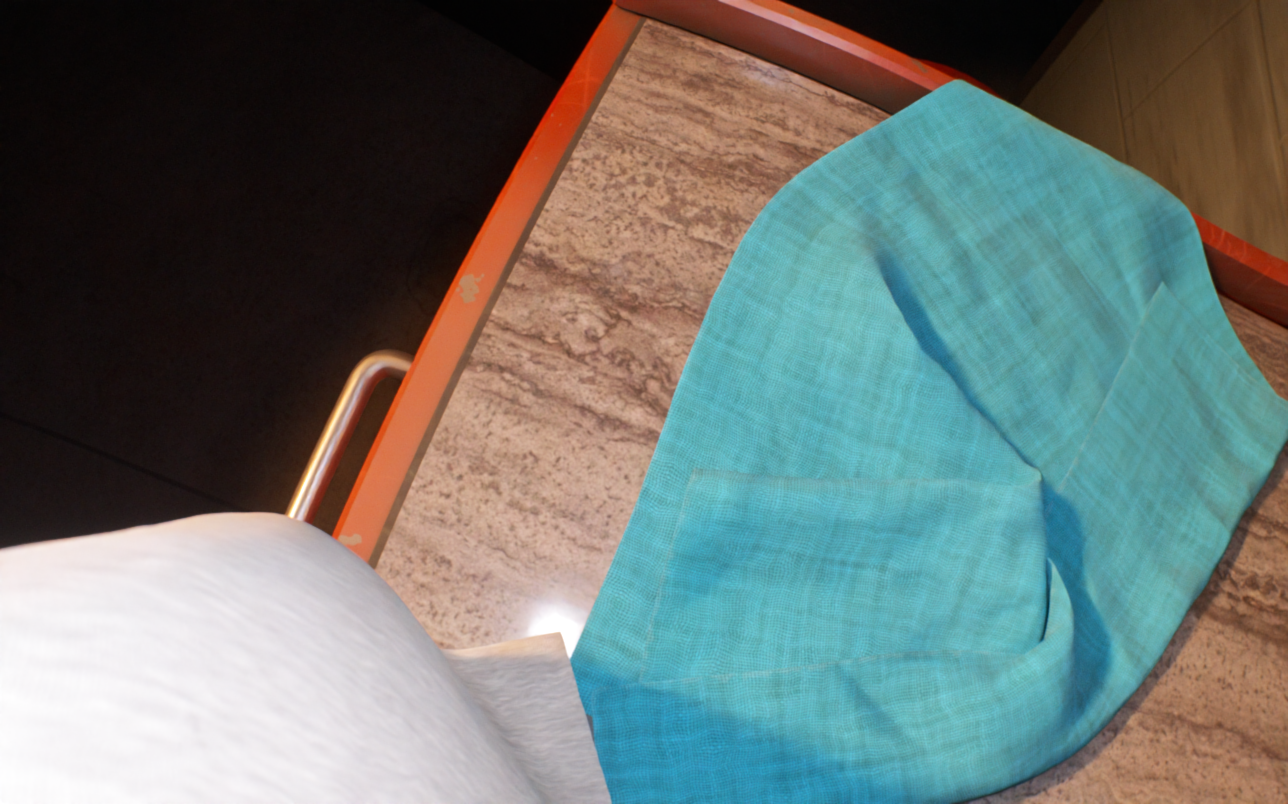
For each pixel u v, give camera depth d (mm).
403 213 1232
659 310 270
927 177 306
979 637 240
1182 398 290
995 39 1596
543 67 1349
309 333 1144
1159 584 256
